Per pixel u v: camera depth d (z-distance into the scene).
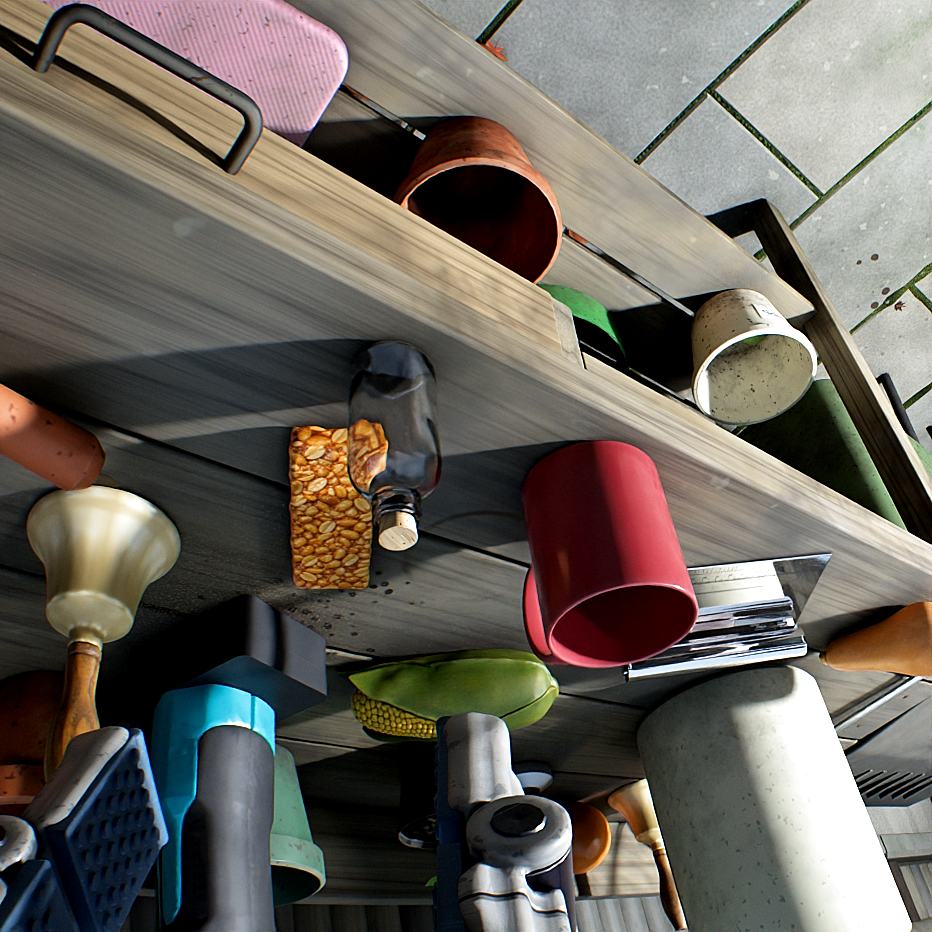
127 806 0.113
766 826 0.640
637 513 0.422
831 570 0.649
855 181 1.375
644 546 0.409
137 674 0.419
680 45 1.080
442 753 0.133
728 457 0.522
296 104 0.670
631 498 0.426
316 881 0.548
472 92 0.760
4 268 0.241
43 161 0.222
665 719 0.711
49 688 0.403
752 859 0.626
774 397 1.145
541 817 0.117
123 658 0.431
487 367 0.381
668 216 0.966
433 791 0.593
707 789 0.665
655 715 0.721
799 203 1.373
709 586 0.600
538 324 0.488
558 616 0.391
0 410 0.252
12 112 0.205
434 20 0.688
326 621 0.480
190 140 0.315
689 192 1.281
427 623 0.520
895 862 1.772
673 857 0.676
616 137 1.158
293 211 0.354
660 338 1.113
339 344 0.339
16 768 0.355
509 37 0.983
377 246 0.396
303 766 0.606
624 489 0.428
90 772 0.107
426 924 0.880
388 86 0.719
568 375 0.422
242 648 0.411
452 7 0.924
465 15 0.938
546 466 0.435
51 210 0.236
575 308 0.973
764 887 0.613
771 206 1.330
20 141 0.213
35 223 0.236
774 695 0.717
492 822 0.114
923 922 1.700
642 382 1.168
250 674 0.423
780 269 1.255
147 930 0.624
